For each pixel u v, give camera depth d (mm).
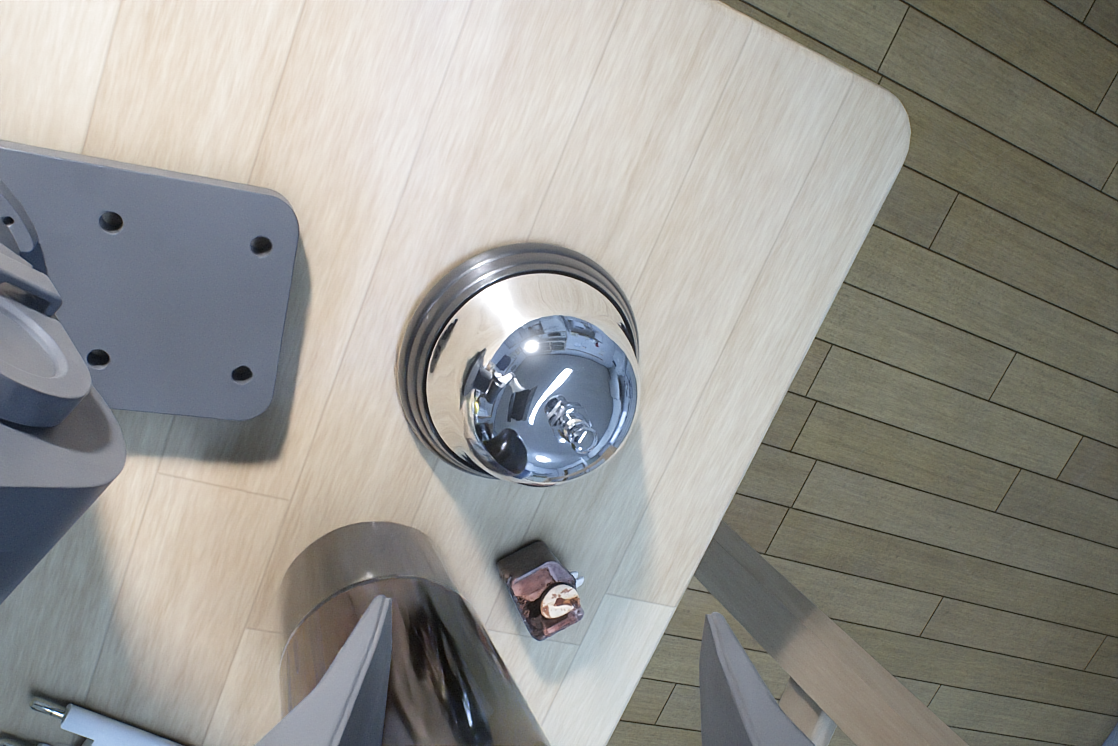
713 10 300
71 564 311
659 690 1402
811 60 317
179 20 258
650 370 347
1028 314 1321
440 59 282
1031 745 1734
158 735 347
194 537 320
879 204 347
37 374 168
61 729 335
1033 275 1296
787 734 143
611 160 310
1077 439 1449
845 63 1090
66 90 257
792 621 601
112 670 331
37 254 261
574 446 275
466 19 280
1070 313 1343
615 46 296
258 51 267
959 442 1379
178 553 321
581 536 367
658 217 323
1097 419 1444
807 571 1393
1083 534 1541
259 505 323
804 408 1271
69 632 321
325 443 321
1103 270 1329
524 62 290
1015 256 1273
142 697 339
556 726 403
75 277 266
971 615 1540
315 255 294
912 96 1132
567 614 362
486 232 308
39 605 314
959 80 1142
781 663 603
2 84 252
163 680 339
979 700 1635
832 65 321
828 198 340
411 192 295
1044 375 1376
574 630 385
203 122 270
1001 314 1306
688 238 330
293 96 274
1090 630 1648
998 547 1494
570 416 281
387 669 174
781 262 345
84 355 276
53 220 259
